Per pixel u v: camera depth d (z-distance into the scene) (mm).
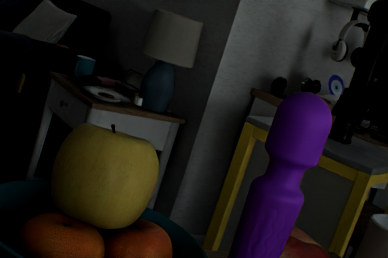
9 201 483
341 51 2339
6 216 481
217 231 1670
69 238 399
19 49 2509
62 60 2636
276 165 452
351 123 1677
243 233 461
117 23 3007
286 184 451
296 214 456
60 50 2641
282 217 449
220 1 2367
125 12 2958
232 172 1647
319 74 2608
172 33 2241
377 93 1940
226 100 2391
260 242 454
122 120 2261
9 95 2500
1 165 2645
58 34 2821
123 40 2933
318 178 2088
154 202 2457
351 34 2633
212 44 2370
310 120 434
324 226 2035
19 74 2543
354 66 2447
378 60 1666
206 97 2354
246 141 1625
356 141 1806
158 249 441
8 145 2627
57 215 427
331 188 2036
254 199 455
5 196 479
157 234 450
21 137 2647
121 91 2446
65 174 424
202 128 2374
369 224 579
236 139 2483
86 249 402
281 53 2458
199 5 2475
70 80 2448
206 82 2367
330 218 2020
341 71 2674
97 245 412
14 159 2665
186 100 2455
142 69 2756
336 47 2347
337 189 2014
